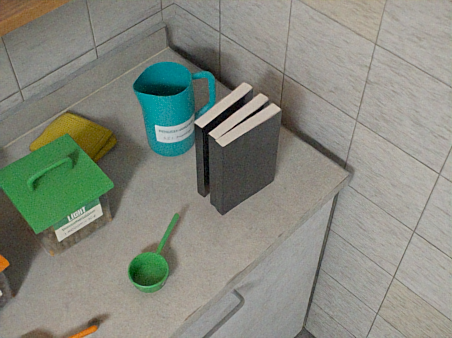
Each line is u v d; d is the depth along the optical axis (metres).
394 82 1.120
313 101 1.322
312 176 1.290
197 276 1.137
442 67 1.022
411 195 1.263
